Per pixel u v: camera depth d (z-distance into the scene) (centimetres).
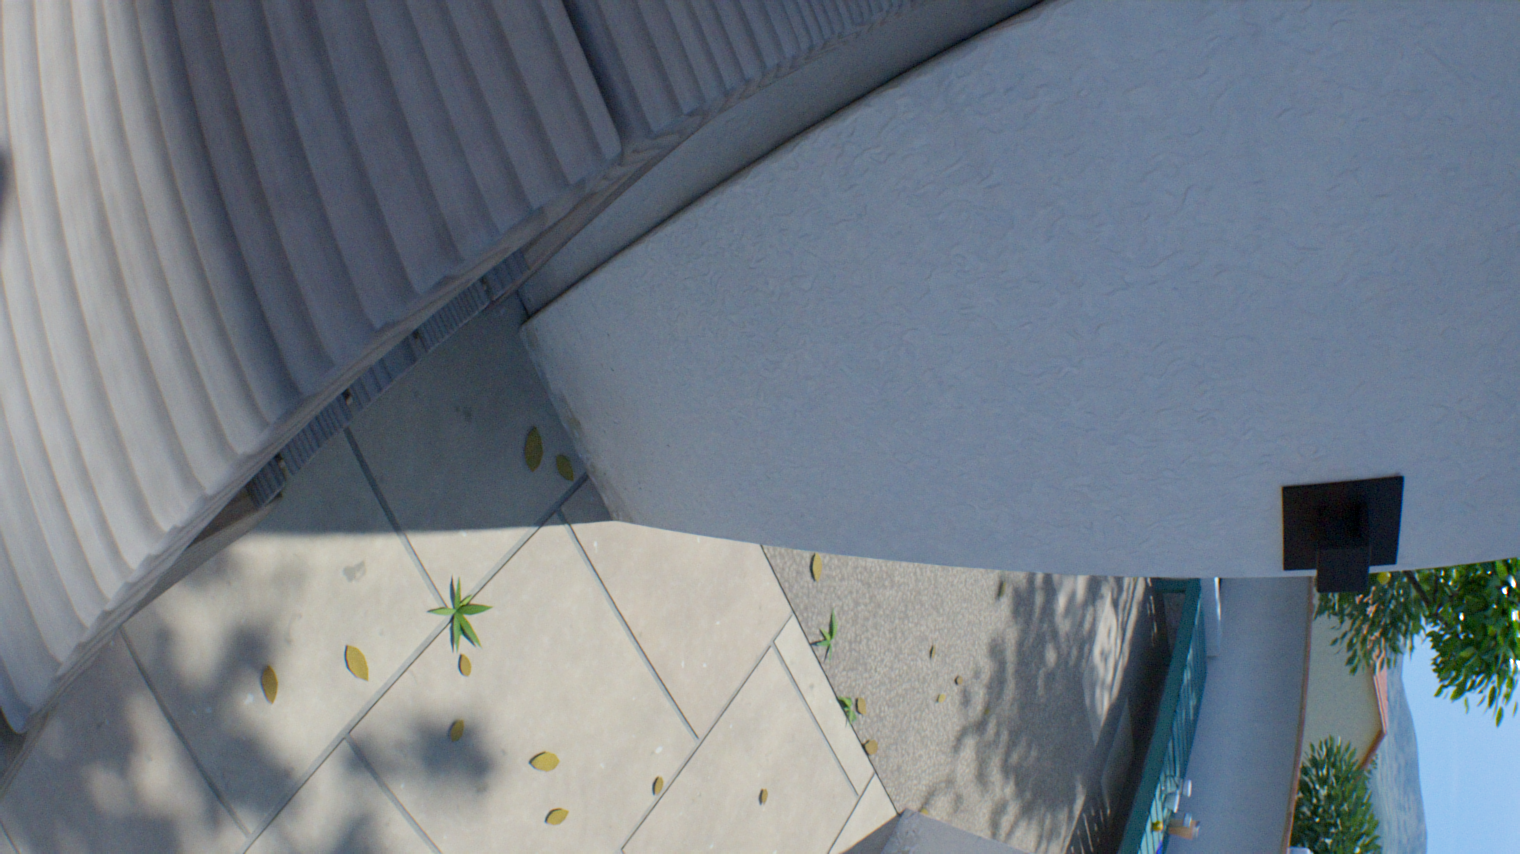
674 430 68.9
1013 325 35.1
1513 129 11.0
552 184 8.8
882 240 38.8
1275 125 20.4
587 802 89.6
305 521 65.4
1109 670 247.5
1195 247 25.7
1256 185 22.2
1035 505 40.0
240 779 53.0
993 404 38.7
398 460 75.7
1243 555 30.1
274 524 62.2
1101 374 32.5
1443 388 17.7
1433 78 13.7
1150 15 22.4
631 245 58.8
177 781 45.5
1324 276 21.2
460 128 7.8
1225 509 30.0
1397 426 20.4
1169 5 21.6
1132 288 29.0
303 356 6.2
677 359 61.5
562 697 89.2
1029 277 33.0
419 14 7.3
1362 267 19.6
